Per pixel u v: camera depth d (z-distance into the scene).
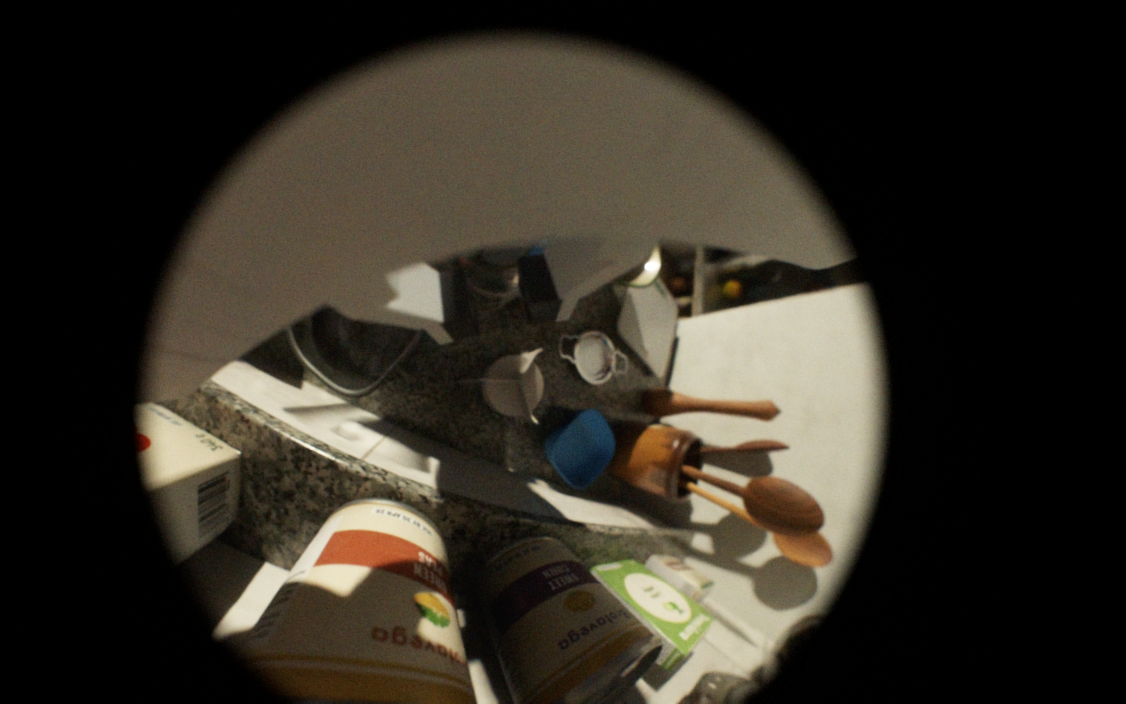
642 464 0.258
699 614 0.084
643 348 0.345
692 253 0.758
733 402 0.224
